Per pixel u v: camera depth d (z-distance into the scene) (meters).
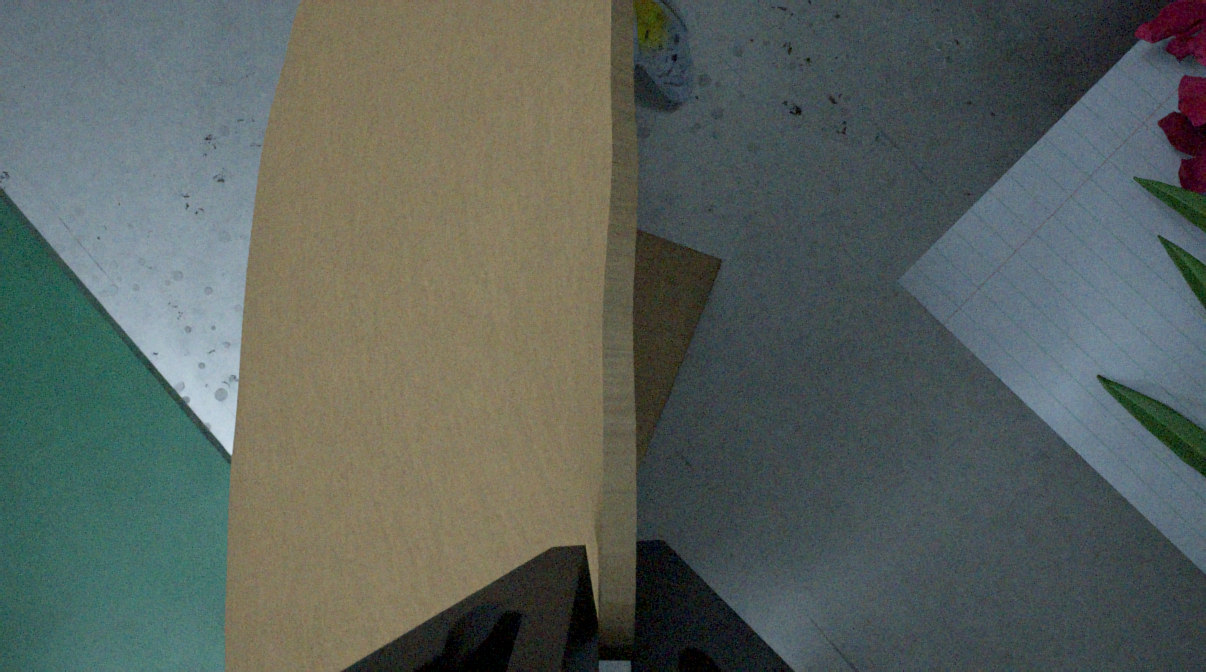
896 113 0.326
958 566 0.305
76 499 1.171
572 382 0.136
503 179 0.164
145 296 0.321
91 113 0.331
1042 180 0.322
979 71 0.328
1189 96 0.286
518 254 0.156
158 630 1.147
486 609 0.110
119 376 1.192
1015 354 0.314
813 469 0.310
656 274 0.312
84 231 0.325
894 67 0.329
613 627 0.106
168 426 1.182
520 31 0.174
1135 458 0.308
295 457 0.223
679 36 0.321
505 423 0.162
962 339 0.315
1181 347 0.313
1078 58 0.328
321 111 0.249
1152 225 0.319
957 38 0.330
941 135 0.325
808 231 0.321
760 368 0.315
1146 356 0.313
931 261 0.319
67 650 1.145
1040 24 0.330
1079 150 0.323
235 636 0.241
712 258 0.309
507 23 0.181
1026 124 0.325
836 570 0.305
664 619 0.116
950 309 0.316
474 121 0.180
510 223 0.160
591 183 0.132
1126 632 0.301
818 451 0.310
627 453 0.110
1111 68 0.327
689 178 0.324
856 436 0.311
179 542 1.161
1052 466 0.309
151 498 1.169
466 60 0.192
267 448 0.235
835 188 0.323
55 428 1.184
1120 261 0.318
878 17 0.331
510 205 0.160
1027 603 0.303
